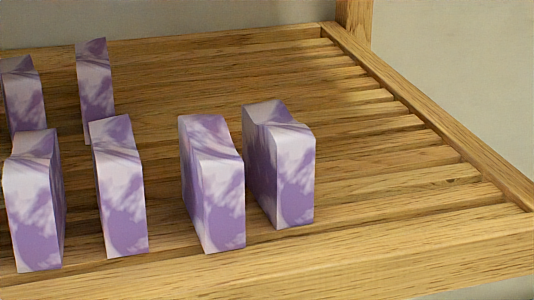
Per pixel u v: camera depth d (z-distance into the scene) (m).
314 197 0.522
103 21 0.815
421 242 0.452
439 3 0.925
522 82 1.012
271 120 0.499
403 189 0.538
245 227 0.488
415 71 0.956
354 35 0.847
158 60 0.762
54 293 0.427
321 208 0.510
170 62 0.766
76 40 0.815
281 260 0.435
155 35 0.838
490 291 1.161
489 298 1.167
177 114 0.645
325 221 0.495
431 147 0.591
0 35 0.790
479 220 0.497
